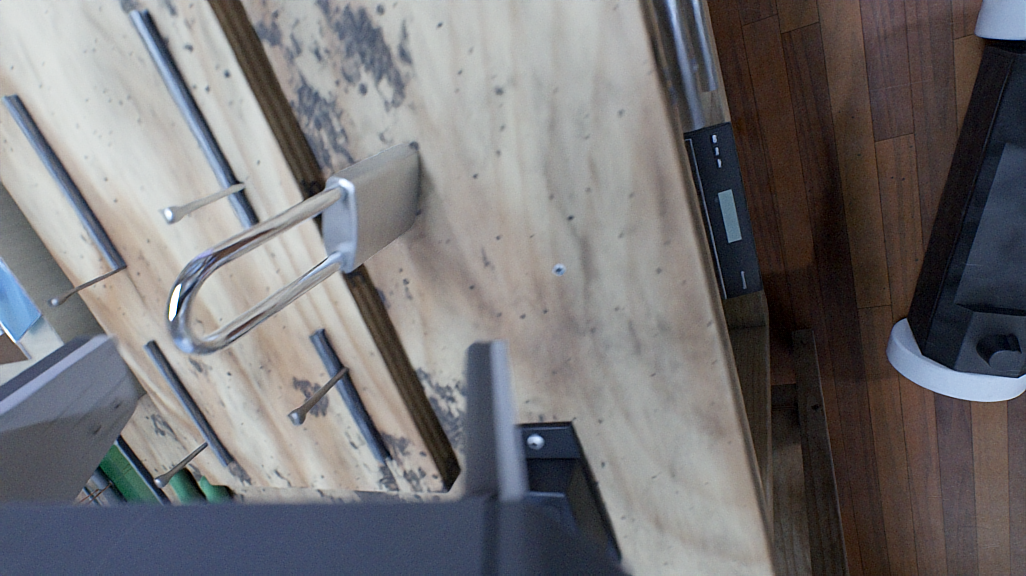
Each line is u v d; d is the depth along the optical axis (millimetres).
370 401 304
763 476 721
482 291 266
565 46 202
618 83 201
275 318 300
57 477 104
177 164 273
